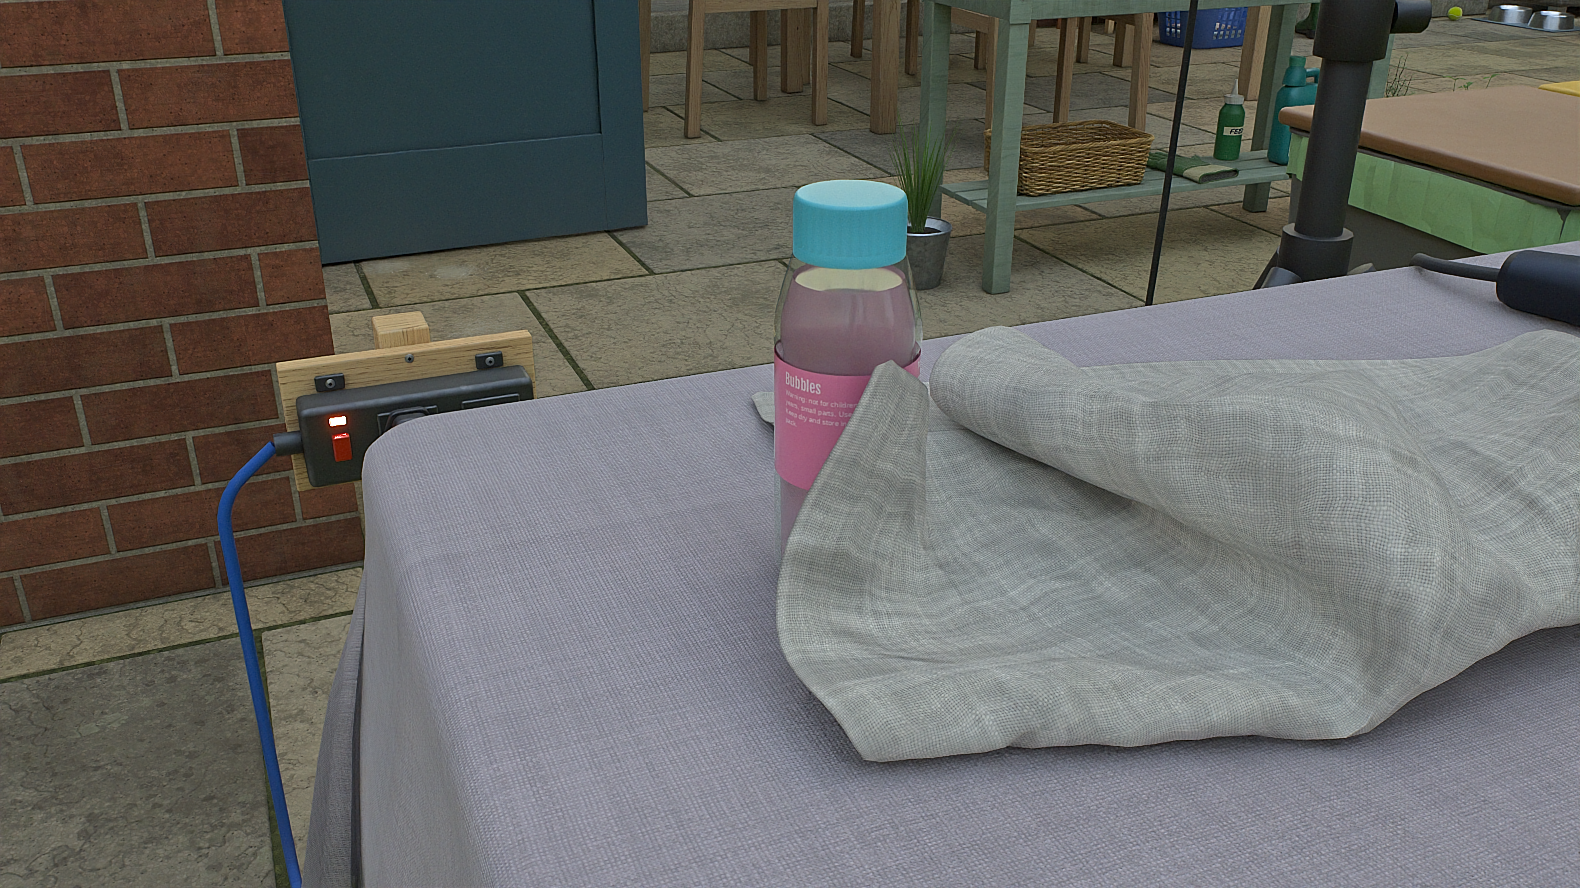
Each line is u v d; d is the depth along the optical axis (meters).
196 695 1.580
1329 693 0.306
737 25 5.847
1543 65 5.510
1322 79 1.059
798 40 4.880
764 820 0.282
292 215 1.643
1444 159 1.370
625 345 2.617
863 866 0.270
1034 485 0.389
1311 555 0.314
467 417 0.469
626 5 3.110
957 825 0.281
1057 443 0.361
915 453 0.345
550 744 0.305
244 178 1.605
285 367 1.135
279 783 1.260
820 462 0.341
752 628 0.348
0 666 1.632
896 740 0.290
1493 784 0.293
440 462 0.436
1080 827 0.280
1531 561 0.321
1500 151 1.367
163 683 1.601
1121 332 0.545
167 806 1.404
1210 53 5.779
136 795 1.420
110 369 1.632
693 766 0.298
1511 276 0.559
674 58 5.647
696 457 0.440
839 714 0.292
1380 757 0.301
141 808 1.401
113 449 1.670
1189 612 0.343
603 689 0.324
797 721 0.313
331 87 2.928
